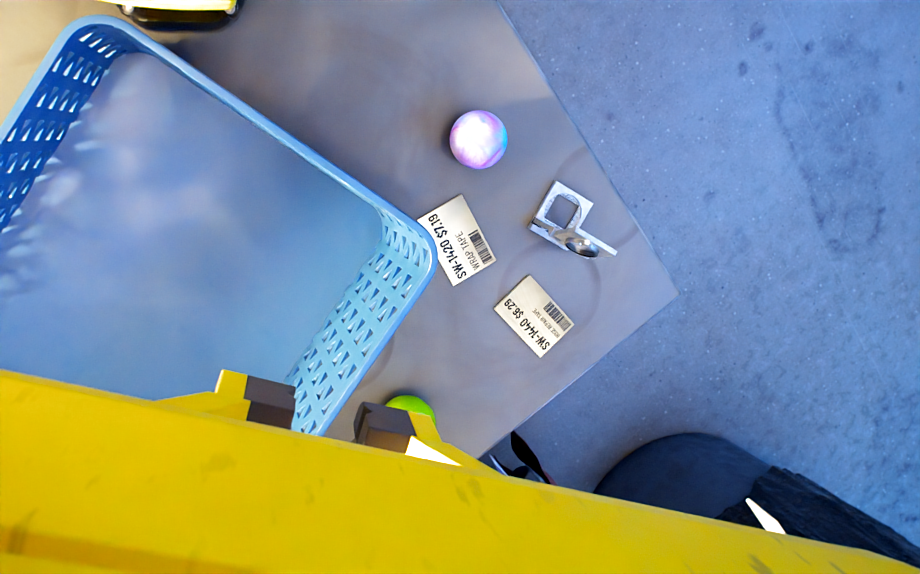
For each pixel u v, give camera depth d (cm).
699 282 152.4
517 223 52.8
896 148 155.8
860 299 163.0
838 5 144.8
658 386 156.2
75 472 7.9
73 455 8.2
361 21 47.1
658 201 145.9
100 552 6.9
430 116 49.5
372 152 49.2
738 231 151.7
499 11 48.9
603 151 140.7
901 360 169.8
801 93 147.5
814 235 156.2
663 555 10.2
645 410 156.9
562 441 153.9
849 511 124.1
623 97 139.0
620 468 155.9
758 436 165.5
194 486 8.3
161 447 8.9
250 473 9.0
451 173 50.8
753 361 160.3
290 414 14.0
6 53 43.0
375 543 8.3
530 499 10.7
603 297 55.8
